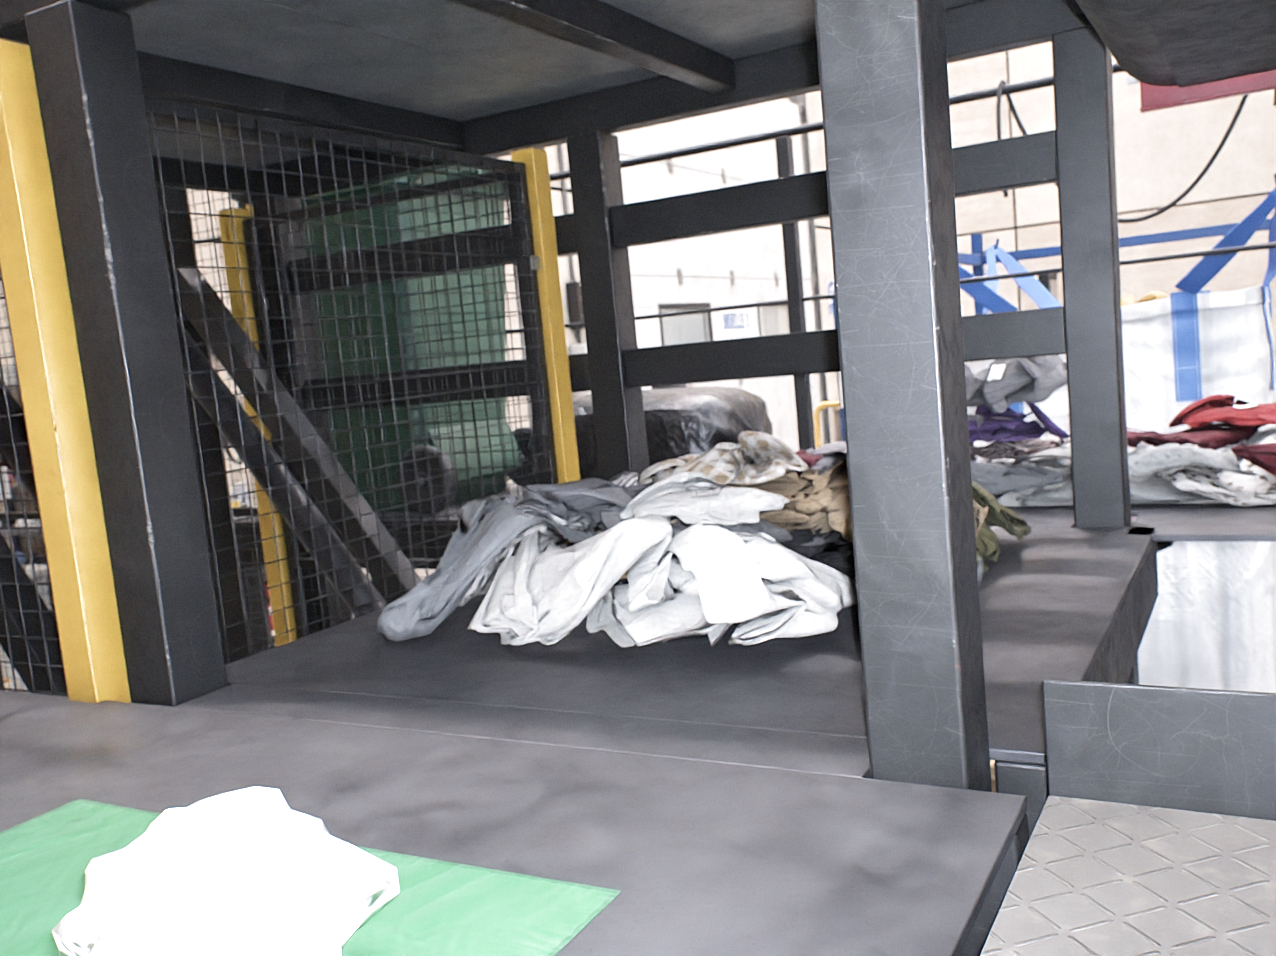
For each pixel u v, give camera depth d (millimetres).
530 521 1647
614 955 772
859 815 956
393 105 2476
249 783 1175
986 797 969
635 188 6236
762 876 864
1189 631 3291
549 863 921
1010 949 736
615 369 2568
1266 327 3285
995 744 1087
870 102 951
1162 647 3308
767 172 7907
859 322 982
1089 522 2125
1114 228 2056
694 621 1484
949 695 992
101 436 1494
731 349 2440
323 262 2962
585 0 1833
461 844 974
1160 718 913
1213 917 753
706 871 881
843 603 1533
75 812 1141
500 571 1655
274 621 3115
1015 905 789
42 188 1502
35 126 1497
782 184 2332
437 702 1395
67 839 1073
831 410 9227
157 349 1494
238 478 6649
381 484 3350
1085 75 2021
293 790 1143
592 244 2551
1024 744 1080
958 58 2161
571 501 1885
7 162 1472
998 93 2890
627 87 2470
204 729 1378
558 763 1145
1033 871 835
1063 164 2059
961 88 11256
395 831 1015
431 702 1397
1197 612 3279
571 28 1804
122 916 689
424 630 1657
